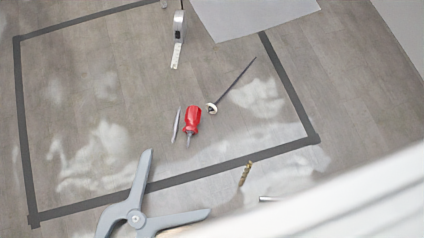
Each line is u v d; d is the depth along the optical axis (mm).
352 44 756
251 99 692
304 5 511
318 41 757
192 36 756
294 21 780
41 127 660
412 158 64
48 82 704
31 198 600
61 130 658
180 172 628
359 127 669
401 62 739
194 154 642
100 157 637
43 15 783
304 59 735
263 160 639
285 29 769
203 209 569
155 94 694
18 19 779
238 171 630
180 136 657
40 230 576
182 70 719
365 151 648
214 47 744
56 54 734
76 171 624
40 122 665
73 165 629
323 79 715
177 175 625
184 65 724
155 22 772
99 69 718
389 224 60
